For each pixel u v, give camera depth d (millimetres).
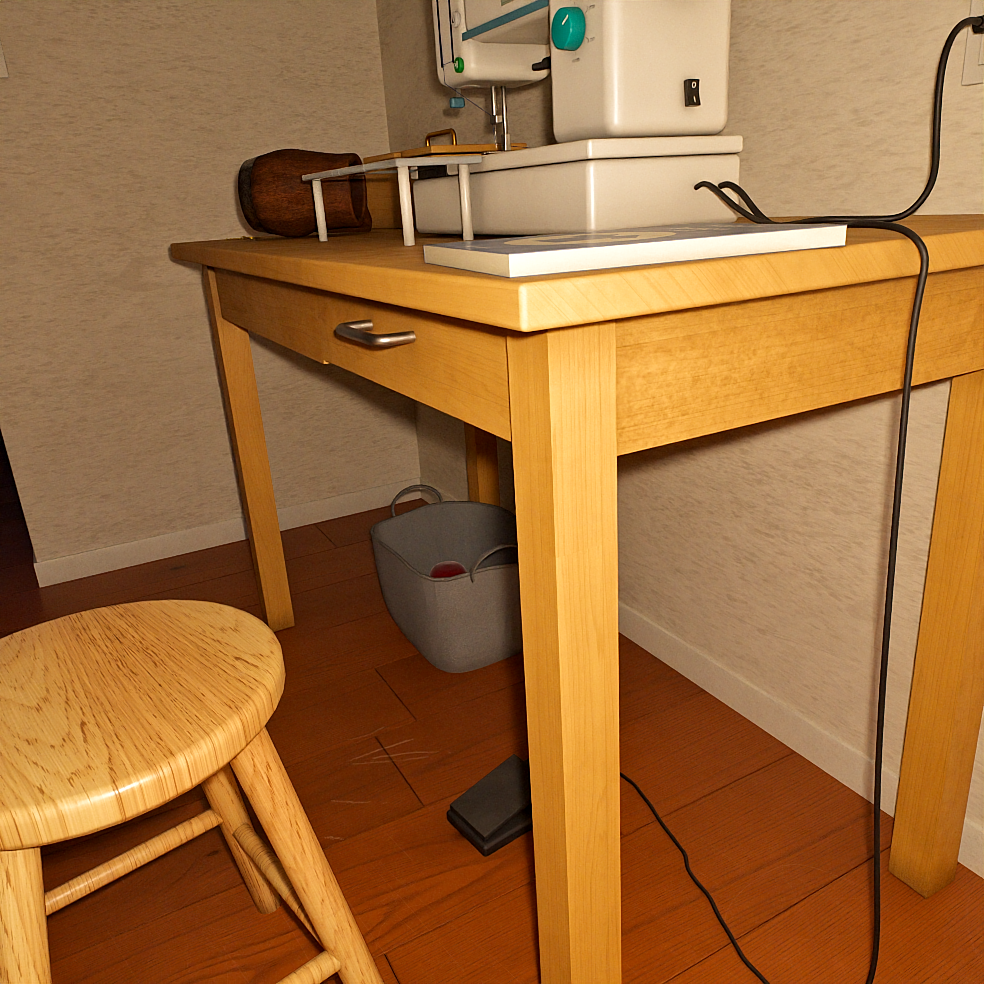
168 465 1960
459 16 912
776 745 1210
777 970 866
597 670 585
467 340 602
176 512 1999
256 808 642
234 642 681
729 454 1194
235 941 940
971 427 771
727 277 492
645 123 726
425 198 1005
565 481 525
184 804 1165
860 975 855
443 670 1454
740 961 878
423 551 1673
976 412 764
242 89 1819
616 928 675
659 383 554
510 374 539
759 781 1140
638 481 1403
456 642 1400
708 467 1240
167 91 1751
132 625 722
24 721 594
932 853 916
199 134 1802
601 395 521
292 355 2032
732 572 1243
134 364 1864
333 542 2040
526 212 813
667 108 731
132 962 922
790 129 984
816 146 957
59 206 1713
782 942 897
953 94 809
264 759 632
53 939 958
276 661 650
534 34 886
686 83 729
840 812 1075
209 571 1919
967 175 814
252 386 1472
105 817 515
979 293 697
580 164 722
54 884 1037
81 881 786
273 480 2095
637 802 1115
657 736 1246
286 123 1882
